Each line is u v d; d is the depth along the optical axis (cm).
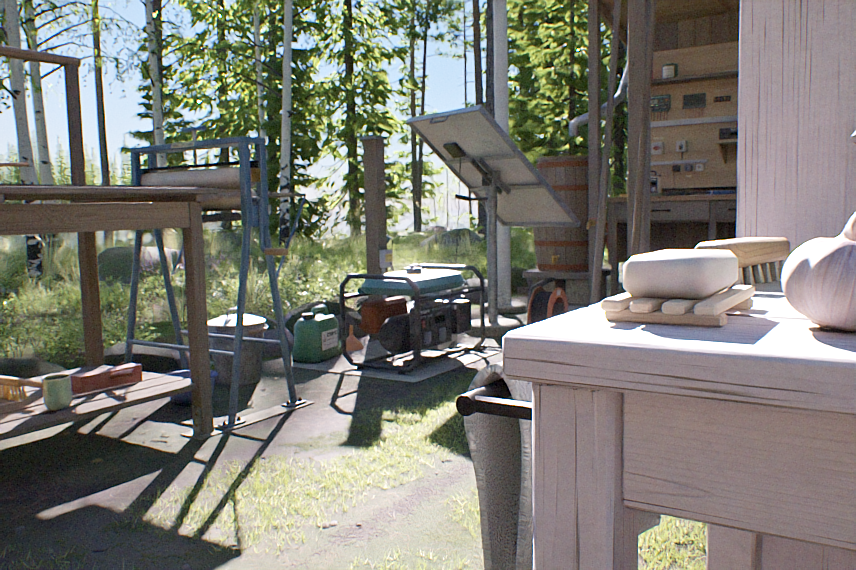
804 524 30.3
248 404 302.2
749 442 31.2
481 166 457.2
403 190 3850.8
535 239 599.3
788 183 64.3
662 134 585.0
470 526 181.9
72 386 250.9
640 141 317.7
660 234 597.4
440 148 464.8
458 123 428.8
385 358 376.9
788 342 30.7
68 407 230.2
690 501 32.7
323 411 288.9
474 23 1993.4
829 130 62.2
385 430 262.7
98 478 220.7
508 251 545.5
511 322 458.0
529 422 43.4
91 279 289.5
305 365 372.4
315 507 195.8
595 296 320.3
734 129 531.4
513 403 40.2
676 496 33.1
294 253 894.1
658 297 36.7
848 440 29.1
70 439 259.6
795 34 62.8
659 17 588.8
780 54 63.6
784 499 30.6
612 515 34.0
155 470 226.6
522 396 43.4
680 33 574.0
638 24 328.9
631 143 335.8
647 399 33.3
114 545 175.7
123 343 357.6
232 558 167.8
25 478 221.9
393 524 184.1
